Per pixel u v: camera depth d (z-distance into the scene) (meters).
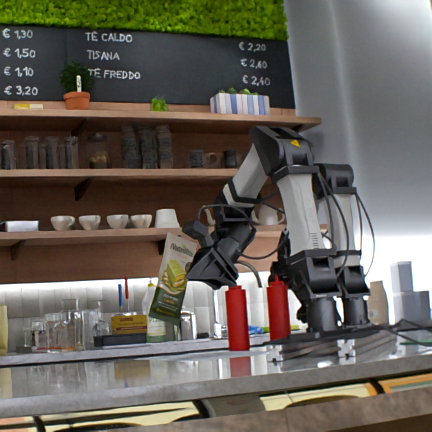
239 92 3.929
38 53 3.830
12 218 3.701
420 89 3.959
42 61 3.831
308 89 4.104
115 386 1.181
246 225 1.916
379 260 3.746
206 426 1.183
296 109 4.224
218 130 3.997
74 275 3.756
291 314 4.090
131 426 1.138
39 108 3.697
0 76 3.759
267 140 1.687
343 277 1.940
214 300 3.866
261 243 4.070
